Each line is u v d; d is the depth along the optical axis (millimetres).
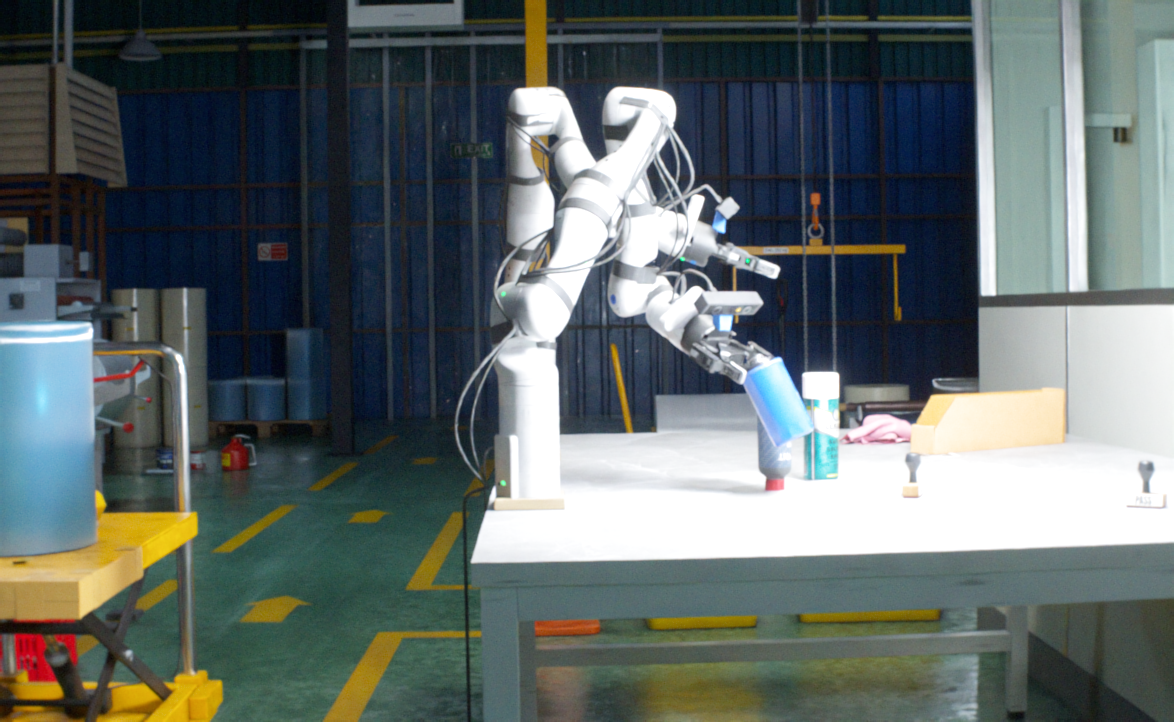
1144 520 2034
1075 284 3824
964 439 3079
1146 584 1856
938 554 1836
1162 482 2464
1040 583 1851
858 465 2866
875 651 3700
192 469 10304
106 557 2704
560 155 2808
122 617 3003
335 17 11226
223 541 6992
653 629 4925
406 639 4829
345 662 4506
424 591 5680
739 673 4302
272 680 4277
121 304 12129
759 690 4100
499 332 2314
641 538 1991
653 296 2593
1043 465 2785
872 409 6597
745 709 3904
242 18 15140
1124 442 3440
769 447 2475
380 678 4301
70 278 9526
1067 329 3845
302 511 8070
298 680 4278
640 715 3867
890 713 3821
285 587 5781
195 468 10296
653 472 2813
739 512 2231
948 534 1964
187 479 3361
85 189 11485
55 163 10410
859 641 3698
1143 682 3307
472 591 5671
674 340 2523
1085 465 2764
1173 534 1900
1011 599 1850
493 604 1828
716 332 2482
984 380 4676
